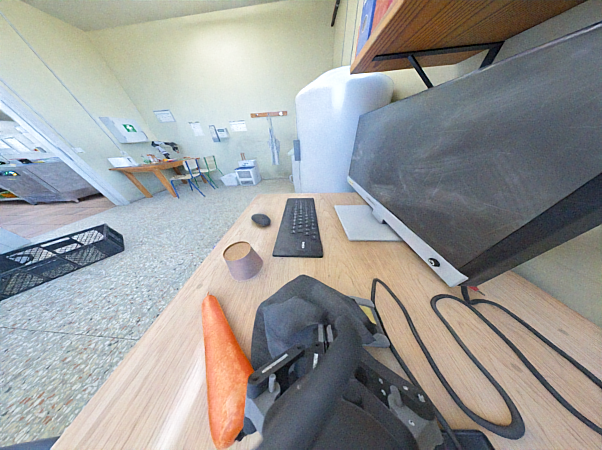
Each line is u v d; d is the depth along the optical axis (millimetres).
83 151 1799
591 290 211
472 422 137
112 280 957
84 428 146
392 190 309
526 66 119
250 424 87
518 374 162
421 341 188
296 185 1771
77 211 2085
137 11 1620
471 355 174
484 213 150
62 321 743
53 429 454
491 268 153
